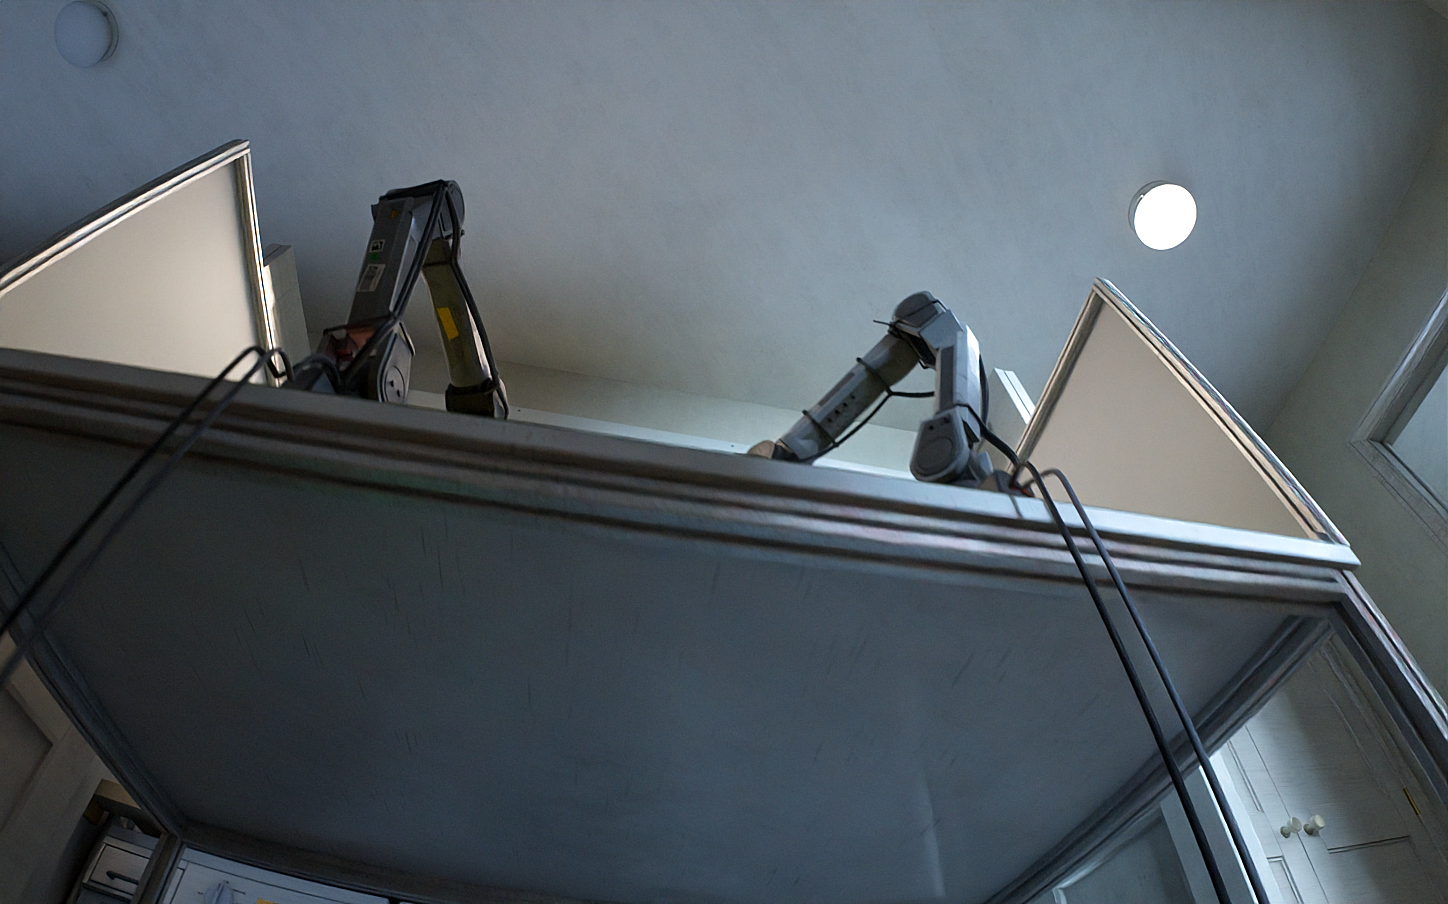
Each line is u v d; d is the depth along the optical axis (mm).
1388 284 1896
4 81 1625
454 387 945
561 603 592
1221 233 1970
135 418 451
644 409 2235
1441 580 1597
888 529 520
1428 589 1636
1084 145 1842
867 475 537
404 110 1809
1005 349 2250
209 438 451
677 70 1764
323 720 725
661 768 755
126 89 1699
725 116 1837
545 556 559
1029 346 2241
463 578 576
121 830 1089
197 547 565
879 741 720
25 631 614
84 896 976
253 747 779
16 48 1570
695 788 782
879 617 599
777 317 2200
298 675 674
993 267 2082
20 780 822
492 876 981
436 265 844
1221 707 686
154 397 469
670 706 680
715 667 641
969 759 749
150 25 1596
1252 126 1759
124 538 562
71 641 672
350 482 477
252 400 477
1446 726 422
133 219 767
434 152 1885
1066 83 1741
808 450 922
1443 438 2423
